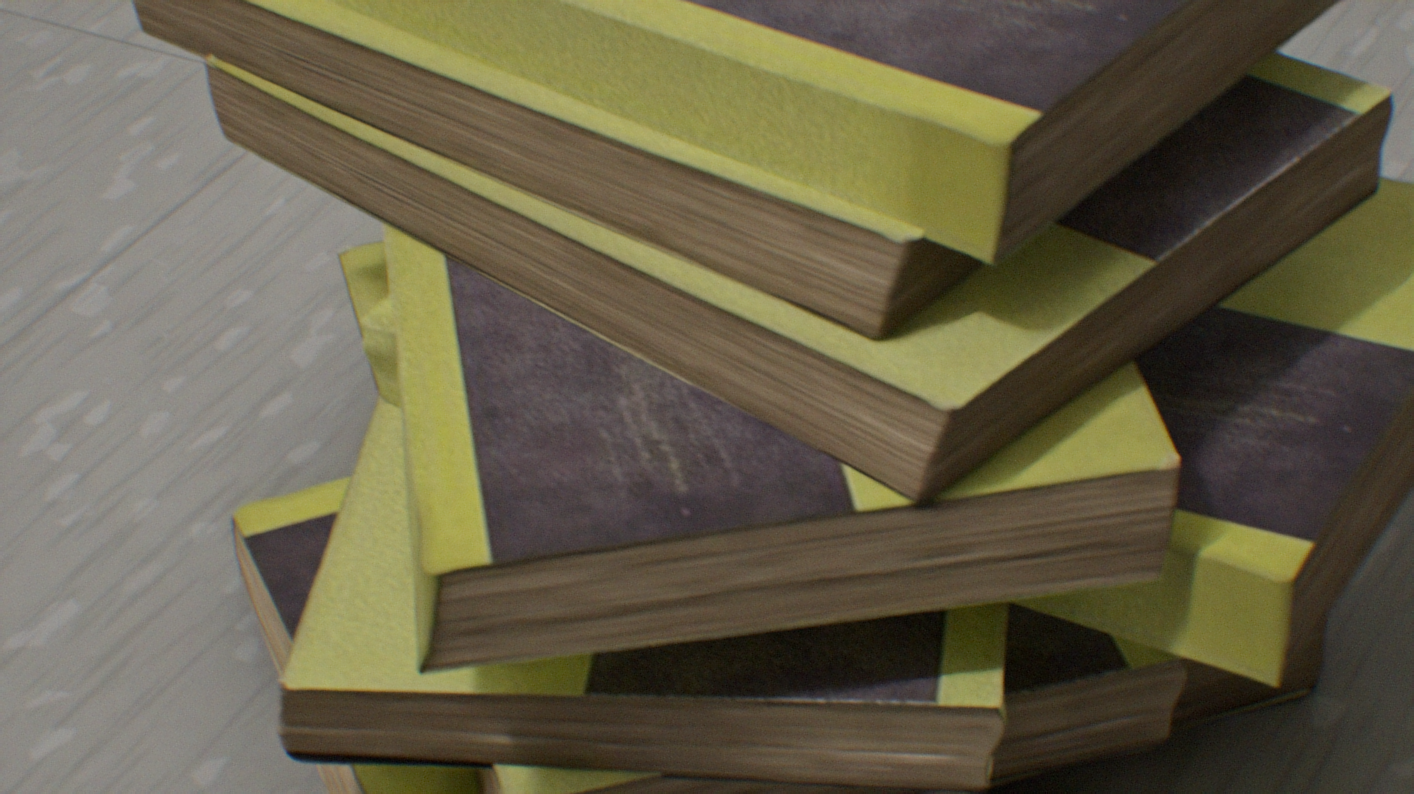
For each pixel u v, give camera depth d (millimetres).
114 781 550
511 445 477
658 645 490
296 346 652
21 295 674
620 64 480
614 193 486
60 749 557
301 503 580
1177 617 479
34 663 577
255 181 704
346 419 630
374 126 520
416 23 508
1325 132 499
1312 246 535
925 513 459
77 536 606
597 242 489
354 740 495
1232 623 474
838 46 464
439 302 509
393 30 512
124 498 614
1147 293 477
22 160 718
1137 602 481
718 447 473
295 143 534
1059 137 450
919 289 462
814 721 480
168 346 655
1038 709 504
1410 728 539
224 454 624
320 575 509
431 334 502
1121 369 482
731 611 464
